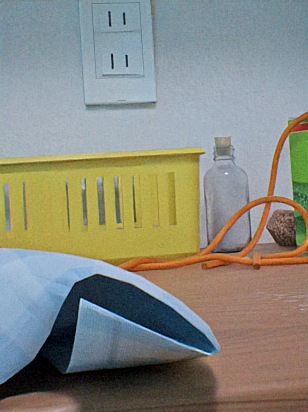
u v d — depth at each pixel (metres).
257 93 0.836
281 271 0.577
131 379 0.289
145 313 0.313
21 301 0.278
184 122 0.821
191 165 0.674
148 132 0.814
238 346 0.333
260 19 0.842
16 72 0.794
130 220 0.664
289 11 0.848
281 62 0.843
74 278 0.258
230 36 0.835
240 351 0.323
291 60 0.845
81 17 0.802
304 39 0.849
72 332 0.339
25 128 0.792
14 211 0.647
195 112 0.823
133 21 0.809
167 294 0.266
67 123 0.800
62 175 0.654
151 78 0.810
